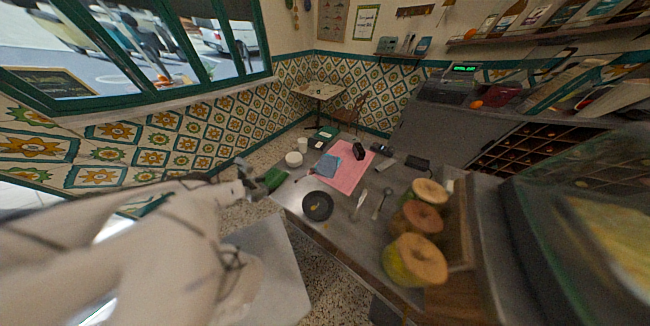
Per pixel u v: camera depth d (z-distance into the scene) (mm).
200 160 1735
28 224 320
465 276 470
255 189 557
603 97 1217
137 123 1255
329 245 1114
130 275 225
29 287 198
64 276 209
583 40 1400
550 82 1268
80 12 999
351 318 1062
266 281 515
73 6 984
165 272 222
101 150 1195
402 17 1749
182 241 254
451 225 543
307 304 477
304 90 2298
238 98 1790
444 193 586
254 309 470
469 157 1696
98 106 1129
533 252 385
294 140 2589
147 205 1540
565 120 1259
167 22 1205
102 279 236
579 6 1274
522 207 450
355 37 2074
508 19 1386
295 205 723
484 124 1484
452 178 852
